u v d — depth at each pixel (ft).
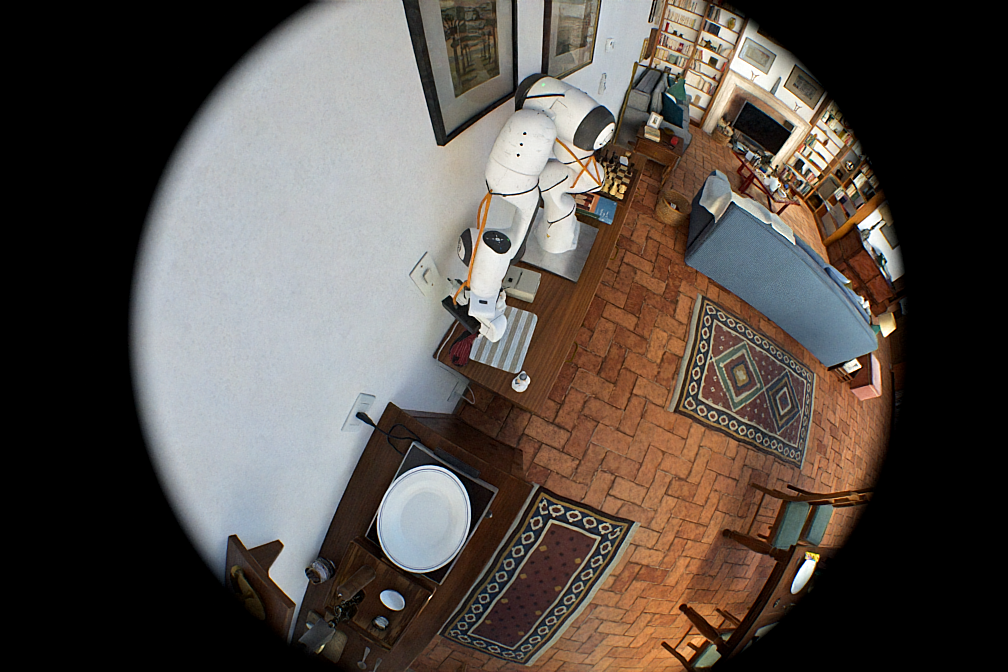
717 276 5.742
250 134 0.420
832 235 6.465
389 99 0.876
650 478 4.660
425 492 1.937
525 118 1.141
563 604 3.666
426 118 1.168
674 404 5.162
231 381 0.732
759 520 3.924
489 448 3.465
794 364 5.325
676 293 6.102
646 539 4.170
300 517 1.400
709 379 5.318
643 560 3.981
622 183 3.792
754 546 2.814
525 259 3.274
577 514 4.457
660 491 4.542
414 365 2.606
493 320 2.224
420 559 1.670
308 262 0.995
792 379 5.174
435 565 1.638
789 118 5.499
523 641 3.246
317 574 1.389
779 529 2.698
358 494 2.030
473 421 5.153
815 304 3.973
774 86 4.760
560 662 2.911
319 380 1.367
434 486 1.943
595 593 3.738
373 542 1.753
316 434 1.464
